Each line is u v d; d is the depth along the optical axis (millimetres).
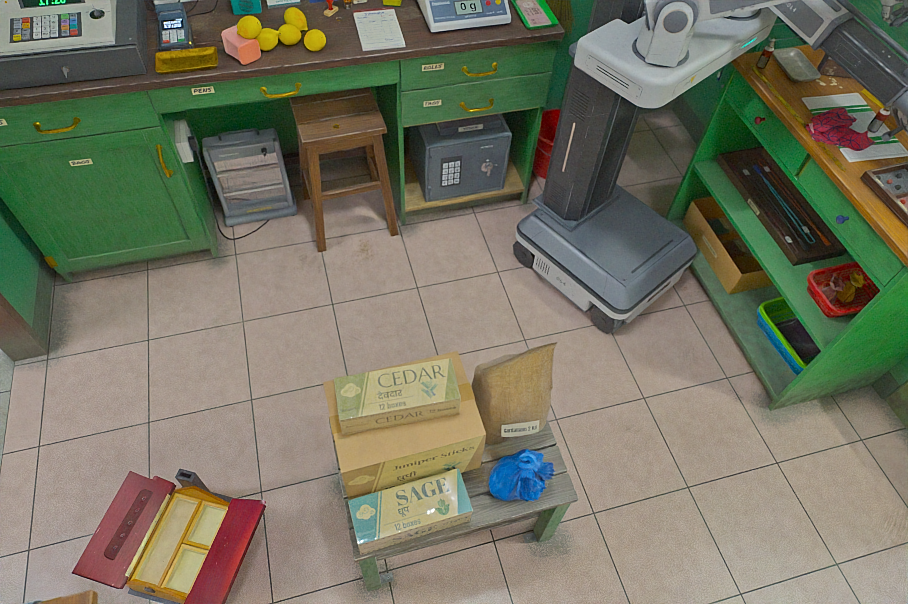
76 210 2251
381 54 2050
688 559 2025
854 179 1819
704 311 2587
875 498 2169
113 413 2222
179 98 2010
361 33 2091
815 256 2204
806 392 2279
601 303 2379
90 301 2484
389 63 2111
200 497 1958
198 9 2143
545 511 1866
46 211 2221
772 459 2232
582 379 2381
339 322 2478
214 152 2441
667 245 2429
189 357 2361
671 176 3034
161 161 2124
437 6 2097
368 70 2110
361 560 1615
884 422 2335
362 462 1518
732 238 2725
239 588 1919
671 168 3066
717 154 2500
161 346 2383
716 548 2049
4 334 2198
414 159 2785
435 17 2091
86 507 2037
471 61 2190
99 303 2480
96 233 2355
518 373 1602
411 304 2543
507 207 2871
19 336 2226
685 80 1685
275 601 1903
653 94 1660
